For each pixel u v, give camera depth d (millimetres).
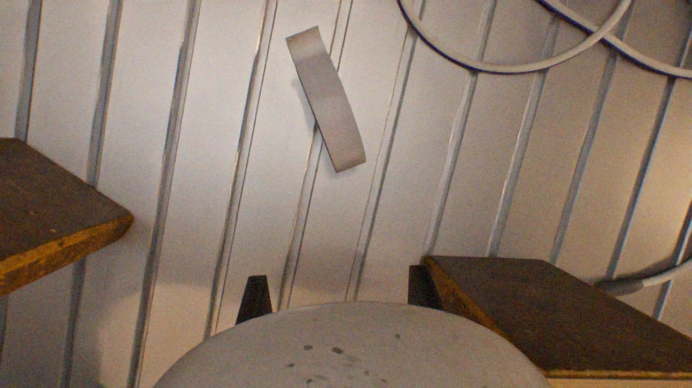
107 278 331
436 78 324
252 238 334
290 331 55
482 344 56
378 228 339
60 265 245
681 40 341
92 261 328
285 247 337
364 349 50
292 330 55
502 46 324
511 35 323
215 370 52
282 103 319
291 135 323
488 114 331
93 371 342
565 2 323
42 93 307
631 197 359
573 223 350
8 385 339
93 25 302
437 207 352
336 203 334
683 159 348
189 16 310
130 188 321
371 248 342
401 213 339
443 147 333
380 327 54
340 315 57
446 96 327
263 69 326
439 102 327
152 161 319
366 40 316
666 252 360
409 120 328
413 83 324
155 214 327
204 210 328
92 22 302
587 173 344
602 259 357
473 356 52
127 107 312
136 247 329
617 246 363
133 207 324
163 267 333
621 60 332
